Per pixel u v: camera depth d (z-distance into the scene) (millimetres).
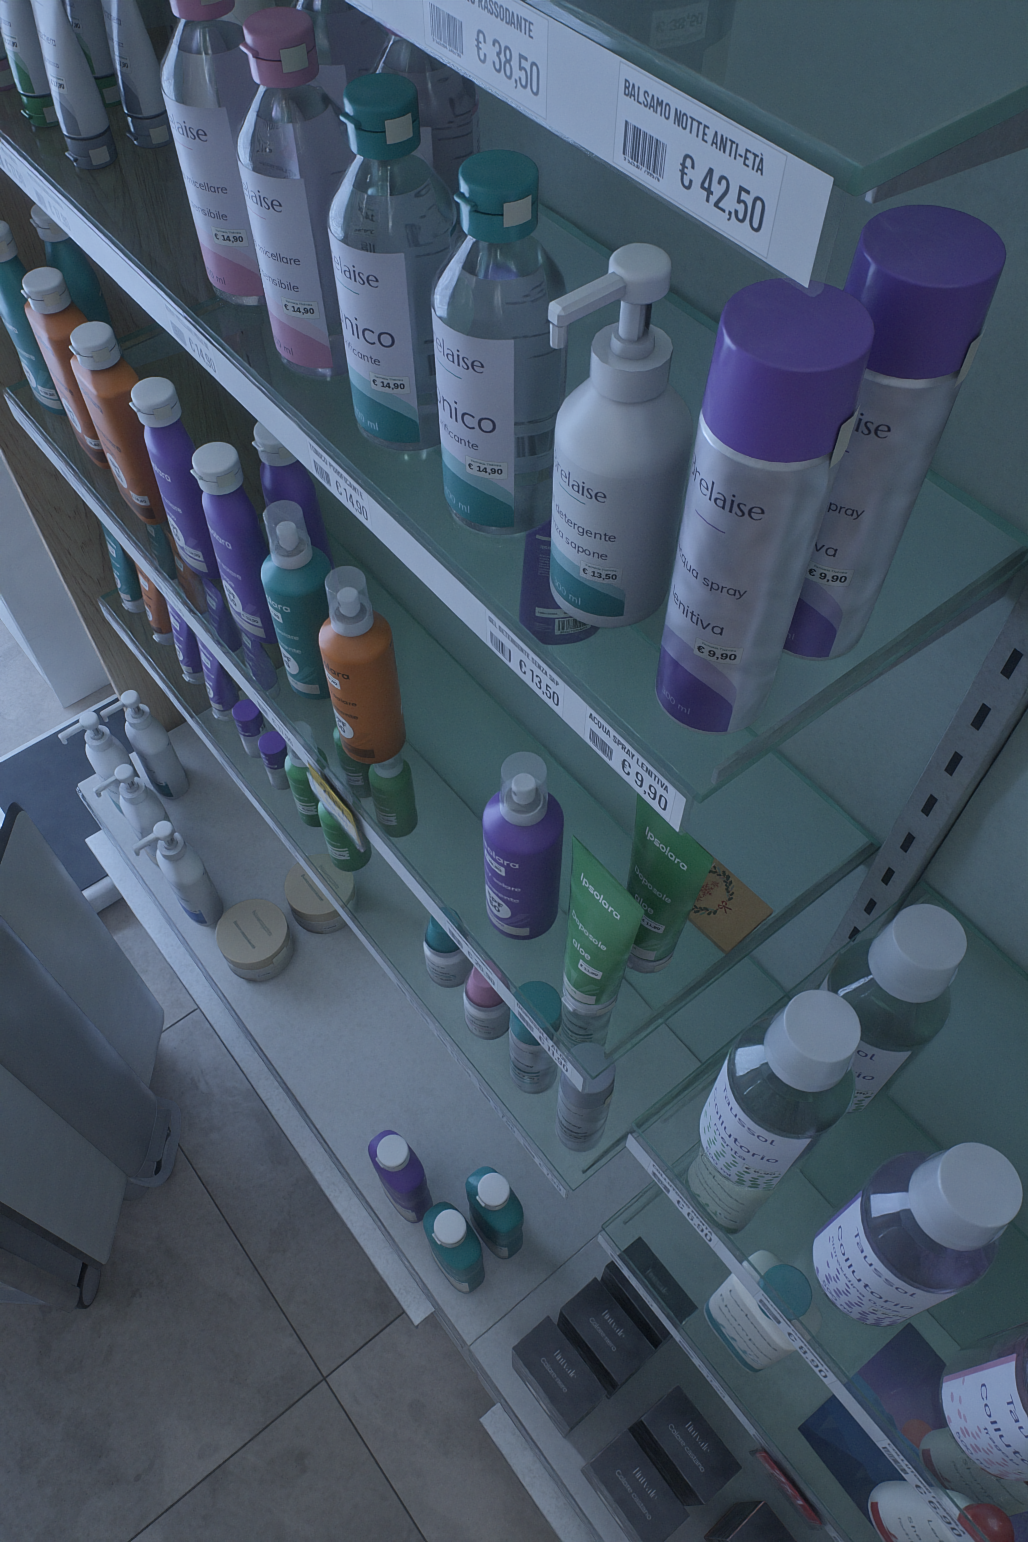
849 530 472
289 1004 1468
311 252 594
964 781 715
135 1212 1730
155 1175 1708
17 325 1035
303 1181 1753
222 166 626
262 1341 1631
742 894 816
